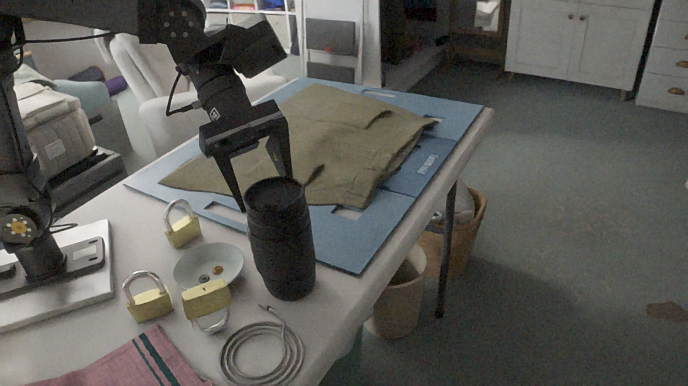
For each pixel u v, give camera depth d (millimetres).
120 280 655
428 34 3751
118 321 586
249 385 499
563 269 1609
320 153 918
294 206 527
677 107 2685
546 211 1913
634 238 1719
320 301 606
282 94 1238
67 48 3442
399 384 1267
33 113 1597
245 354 536
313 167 860
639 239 1711
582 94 2993
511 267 1642
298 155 915
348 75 2651
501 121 2682
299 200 531
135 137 2796
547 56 2952
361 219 744
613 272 1572
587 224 1817
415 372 1297
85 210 821
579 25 2734
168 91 1829
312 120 1072
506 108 2839
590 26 2709
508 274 1613
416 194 796
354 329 590
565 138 2464
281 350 540
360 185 804
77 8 462
